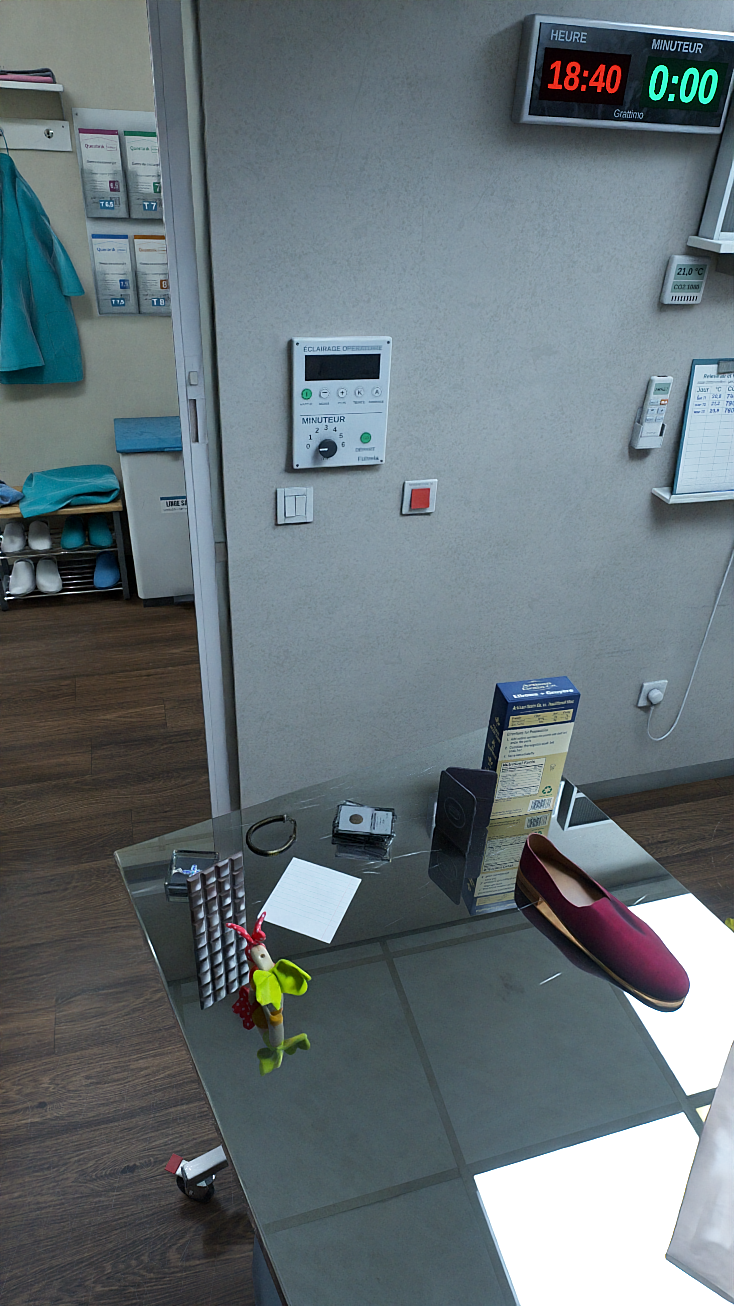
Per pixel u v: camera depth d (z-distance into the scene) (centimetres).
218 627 195.1
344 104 140.5
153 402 341.8
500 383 176.7
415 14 136.3
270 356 160.1
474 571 202.0
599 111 148.1
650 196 163.7
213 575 187.2
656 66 146.6
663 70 147.3
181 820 248.1
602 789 262.8
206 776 265.1
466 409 177.8
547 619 217.2
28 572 346.8
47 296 300.8
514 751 109.0
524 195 156.9
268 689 204.1
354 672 208.7
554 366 178.0
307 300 156.3
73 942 210.2
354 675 209.3
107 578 349.0
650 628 229.7
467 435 181.2
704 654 241.8
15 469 341.0
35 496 333.8
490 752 111.7
